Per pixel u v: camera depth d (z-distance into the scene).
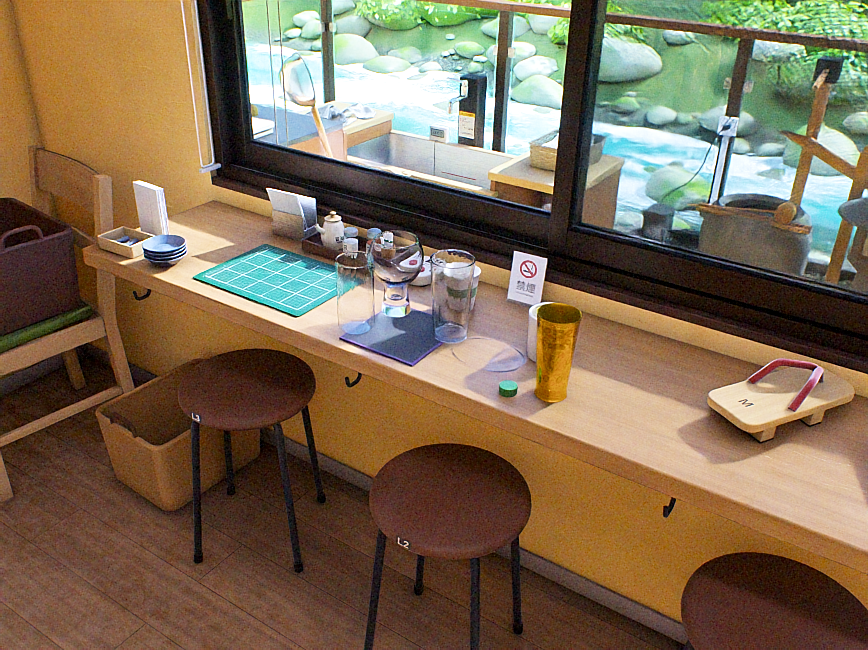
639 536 1.775
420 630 1.833
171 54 2.002
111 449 2.190
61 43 2.230
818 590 1.362
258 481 2.269
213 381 1.876
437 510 1.511
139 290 2.499
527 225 1.695
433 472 1.607
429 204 1.817
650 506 1.726
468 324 1.565
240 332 2.294
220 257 1.810
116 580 1.942
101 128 2.281
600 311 1.605
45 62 2.306
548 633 1.834
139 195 1.876
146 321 2.546
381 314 1.584
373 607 1.633
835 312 1.379
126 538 2.064
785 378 1.337
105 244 1.820
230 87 2.020
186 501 2.175
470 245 1.745
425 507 1.518
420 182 1.826
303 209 1.920
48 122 2.415
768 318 1.440
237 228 1.960
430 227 1.787
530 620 1.865
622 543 1.811
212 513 2.152
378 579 1.599
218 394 1.830
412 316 1.580
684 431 1.276
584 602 1.915
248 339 2.286
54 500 2.182
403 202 1.857
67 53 2.233
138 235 1.860
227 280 1.702
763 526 1.126
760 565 1.410
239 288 1.671
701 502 1.168
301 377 1.902
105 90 2.203
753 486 1.163
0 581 1.931
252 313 1.584
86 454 2.356
